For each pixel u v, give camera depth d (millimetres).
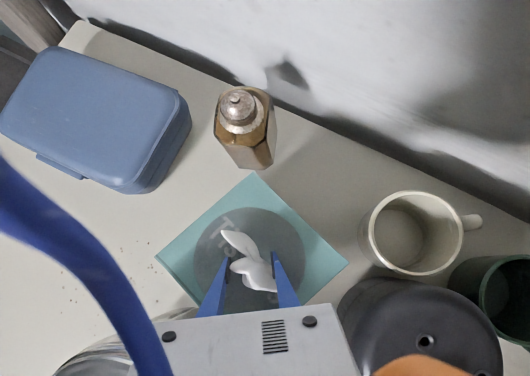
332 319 149
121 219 449
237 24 342
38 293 440
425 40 236
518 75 218
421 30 229
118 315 67
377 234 406
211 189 445
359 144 437
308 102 432
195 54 469
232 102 312
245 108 314
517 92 233
